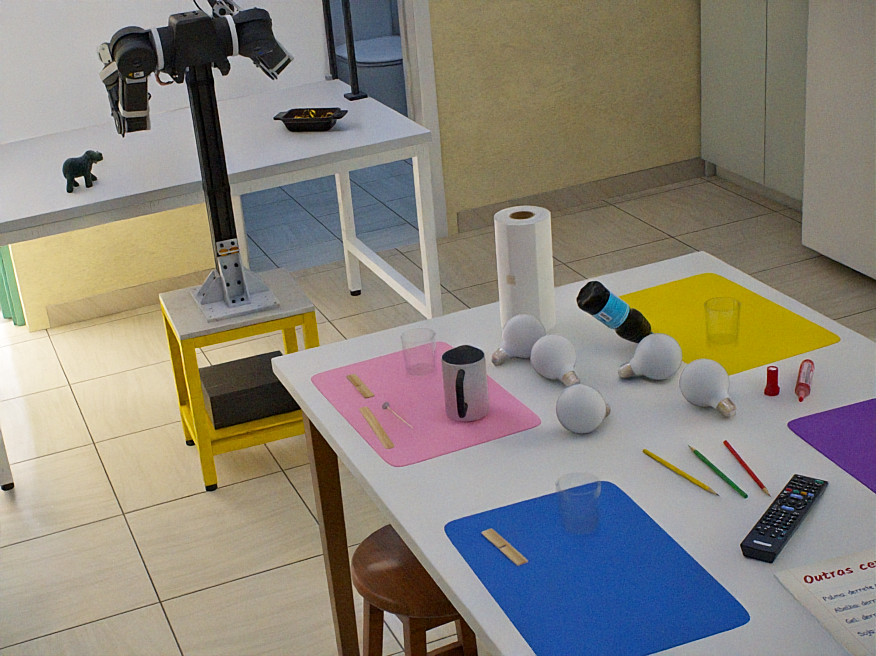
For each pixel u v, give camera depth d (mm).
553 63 5234
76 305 4915
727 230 5068
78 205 3639
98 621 3238
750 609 1756
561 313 2655
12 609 3323
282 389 3749
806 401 2234
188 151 3997
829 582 1783
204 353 4575
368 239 5394
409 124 4004
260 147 3954
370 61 6261
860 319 4268
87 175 3763
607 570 1865
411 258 5158
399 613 2384
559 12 5167
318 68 4585
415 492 2108
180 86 4444
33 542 3595
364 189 5971
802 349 2402
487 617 1801
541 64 5218
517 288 2548
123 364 4562
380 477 2161
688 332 2513
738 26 5139
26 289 4842
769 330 2484
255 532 3521
